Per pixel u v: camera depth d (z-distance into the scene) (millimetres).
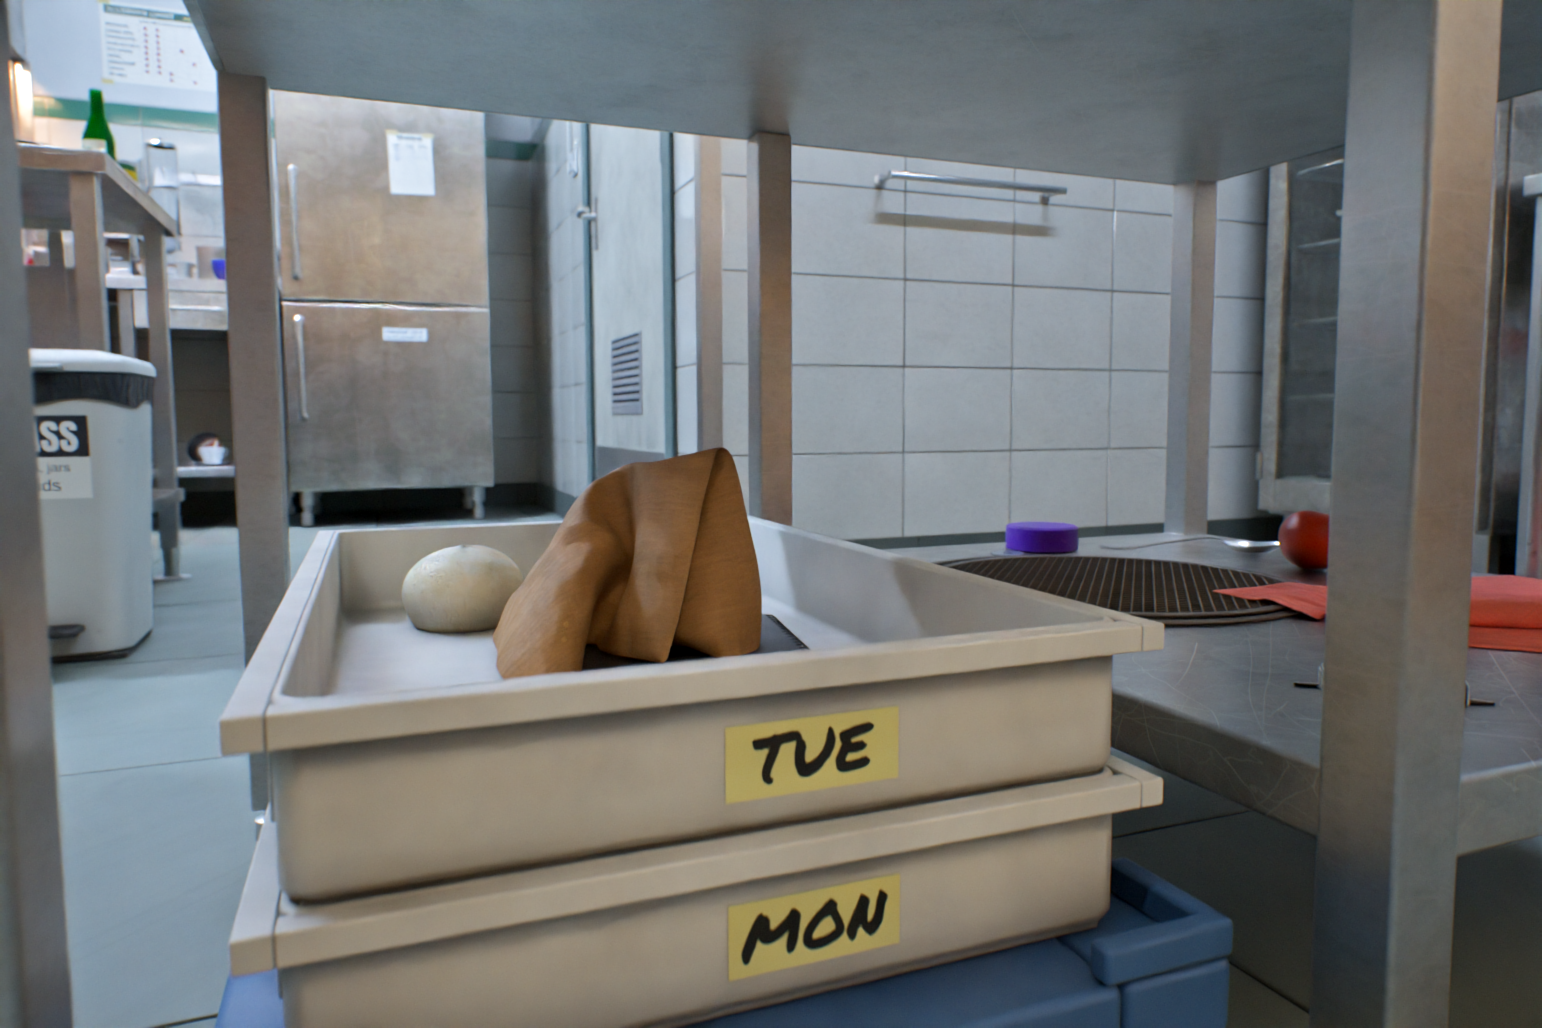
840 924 403
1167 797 1016
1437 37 374
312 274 3484
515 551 868
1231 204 2688
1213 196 1250
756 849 374
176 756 1149
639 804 370
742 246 2183
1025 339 2474
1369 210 400
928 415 2388
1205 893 809
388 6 710
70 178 1790
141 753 1160
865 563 679
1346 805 418
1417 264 382
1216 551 1119
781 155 1033
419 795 340
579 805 361
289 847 328
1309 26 753
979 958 436
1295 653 637
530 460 4497
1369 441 403
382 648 687
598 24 744
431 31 756
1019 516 2507
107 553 1593
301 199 3454
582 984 365
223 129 846
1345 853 420
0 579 223
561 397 3847
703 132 1026
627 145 2734
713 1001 385
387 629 749
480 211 3676
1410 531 389
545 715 342
